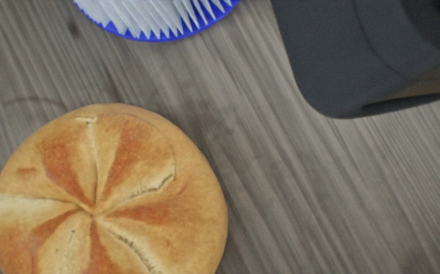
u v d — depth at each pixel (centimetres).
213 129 37.6
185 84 38.3
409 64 6.4
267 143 37.2
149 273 32.7
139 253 32.9
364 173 36.5
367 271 35.5
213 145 37.4
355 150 36.8
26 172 34.0
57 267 32.9
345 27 6.8
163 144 33.8
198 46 38.7
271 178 36.8
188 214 32.9
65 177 33.1
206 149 37.4
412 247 35.5
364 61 6.7
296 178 36.7
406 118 37.0
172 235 32.5
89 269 32.3
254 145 37.3
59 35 39.4
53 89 38.8
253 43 38.5
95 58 39.0
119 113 34.6
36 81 39.0
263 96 37.8
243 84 38.0
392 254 35.5
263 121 37.5
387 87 6.8
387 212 36.0
